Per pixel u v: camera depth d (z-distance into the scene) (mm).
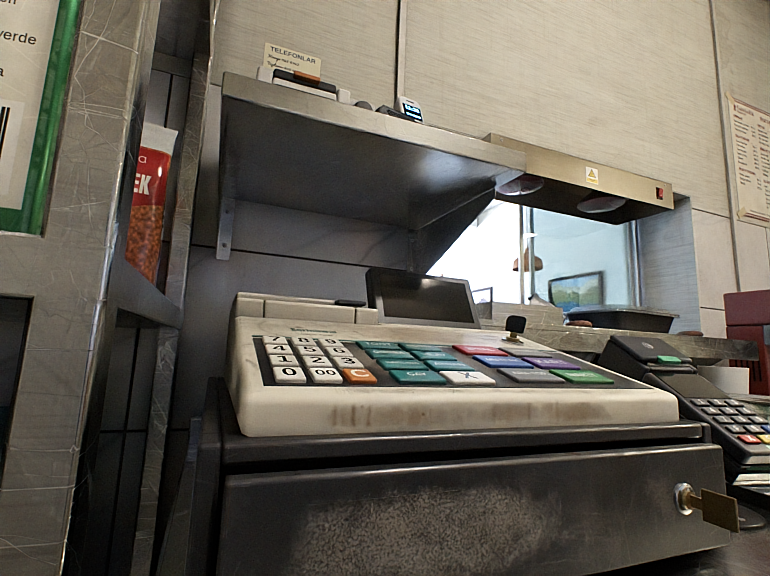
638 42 1191
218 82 716
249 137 485
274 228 719
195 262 664
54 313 175
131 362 612
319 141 487
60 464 169
